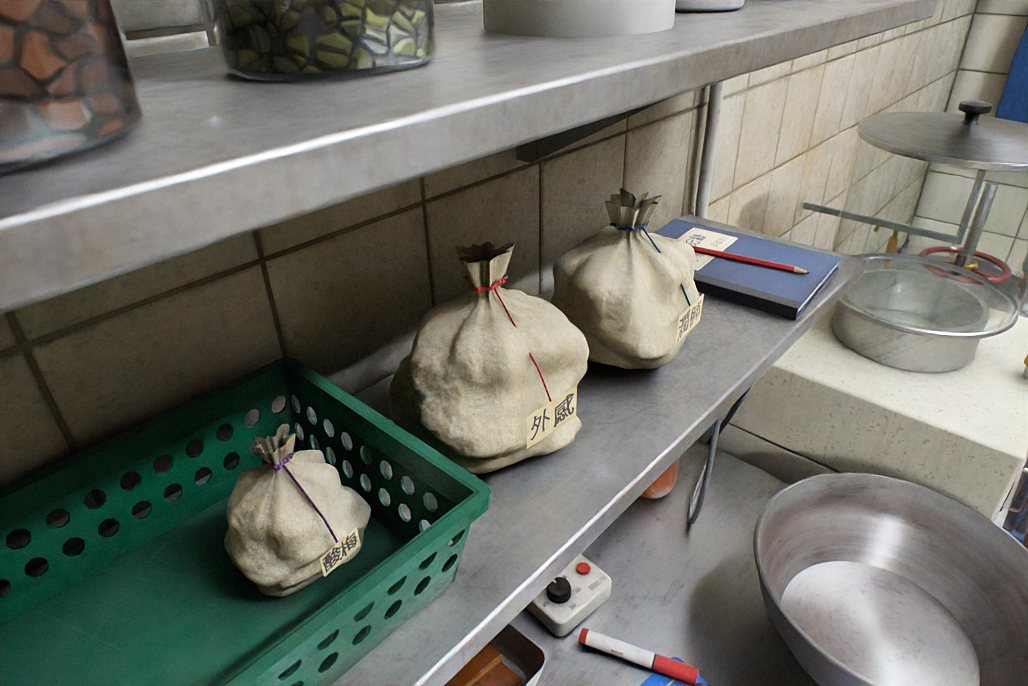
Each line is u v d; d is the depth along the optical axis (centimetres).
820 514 85.6
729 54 36.0
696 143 87.8
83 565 40.1
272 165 18.6
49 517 41.4
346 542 38.1
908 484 82.4
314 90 25.8
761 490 97.8
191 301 43.7
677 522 92.9
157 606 38.5
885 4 53.1
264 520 36.1
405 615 37.1
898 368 94.4
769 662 74.6
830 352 98.4
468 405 44.8
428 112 22.3
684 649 76.3
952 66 185.8
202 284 44.0
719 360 60.2
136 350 42.0
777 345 62.3
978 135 80.5
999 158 75.7
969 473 83.1
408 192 54.3
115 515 41.0
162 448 42.4
